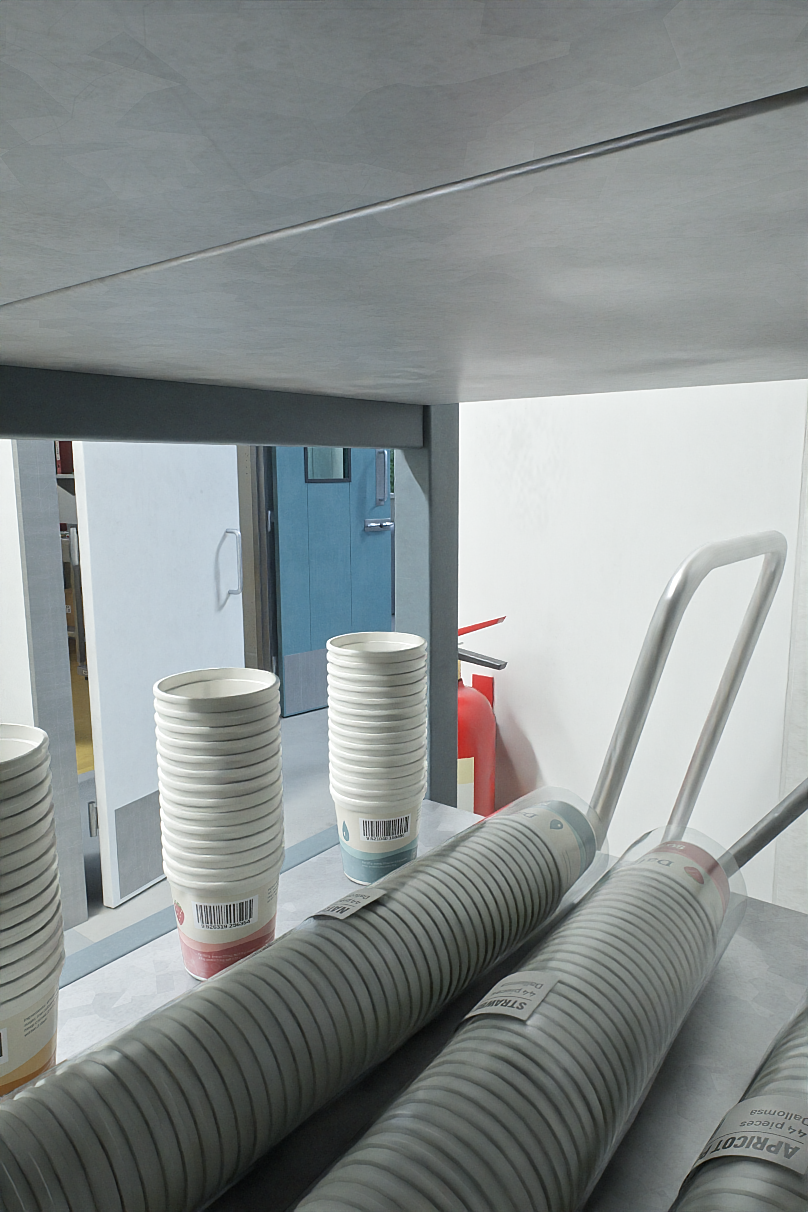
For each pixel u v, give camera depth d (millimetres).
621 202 165
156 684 459
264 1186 334
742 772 1120
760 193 160
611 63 109
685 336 333
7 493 2301
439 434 686
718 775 1141
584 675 1251
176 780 444
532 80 113
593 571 1220
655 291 248
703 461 1099
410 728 556
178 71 110
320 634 4701
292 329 310
